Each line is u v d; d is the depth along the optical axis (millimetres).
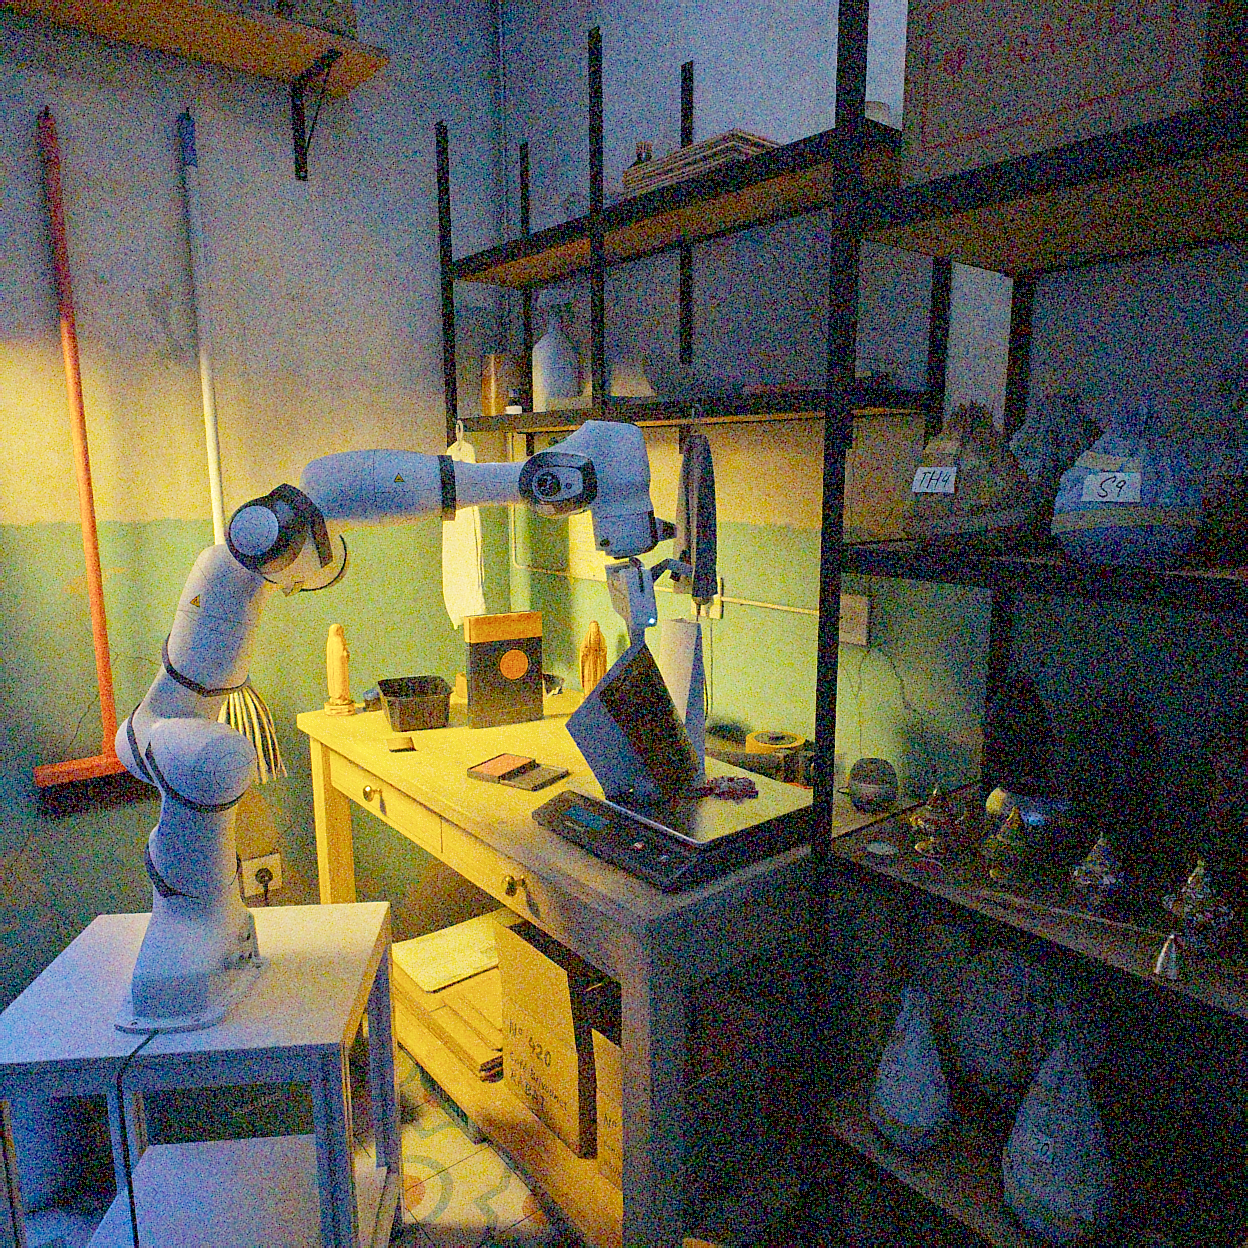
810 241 1548
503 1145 1558
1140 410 879
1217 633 1138
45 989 1301
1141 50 818
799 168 1305
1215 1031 815
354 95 1998
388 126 2054
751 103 1613
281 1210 1384
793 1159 1525
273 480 1996
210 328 1877
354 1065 2106
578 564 2164
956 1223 1053
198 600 1260
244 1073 1178
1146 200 913
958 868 1102
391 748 1767
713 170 1405
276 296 1950
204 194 1838
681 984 1186
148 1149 1508
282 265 1950
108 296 1756
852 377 1247
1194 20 786
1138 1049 1272
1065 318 1238
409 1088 2028
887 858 1105
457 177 2173
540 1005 1558
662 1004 1168
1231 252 1082
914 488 1016
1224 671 1137
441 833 1608
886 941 1485
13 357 1674
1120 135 793
